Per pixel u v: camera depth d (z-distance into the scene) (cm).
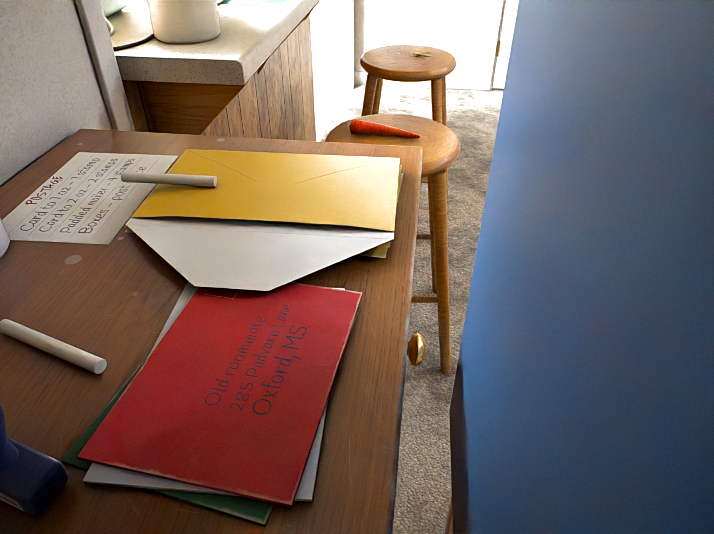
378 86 196.5
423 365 151.4
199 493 30.1
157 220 50.8
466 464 36.2
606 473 12.7
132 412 33.8
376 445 32.8
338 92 329.3
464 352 41.5
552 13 21.0
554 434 17.0
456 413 44.1
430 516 116.6
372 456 32.2
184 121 94.6
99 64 75.3
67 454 32.1
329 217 50.1
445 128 131.0
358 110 305.2
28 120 64.1
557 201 18.4
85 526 28.9
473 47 318.0
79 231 51.8
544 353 18.8
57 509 29.7
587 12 16.5
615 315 12.8
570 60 18.0
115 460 31.1
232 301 42.3
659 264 10.8
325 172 57.3
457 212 216.9
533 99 23.3
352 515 29.3
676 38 10.7
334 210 51.1
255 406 34.2
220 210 51.2
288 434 32.5
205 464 30.9
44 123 66.8
